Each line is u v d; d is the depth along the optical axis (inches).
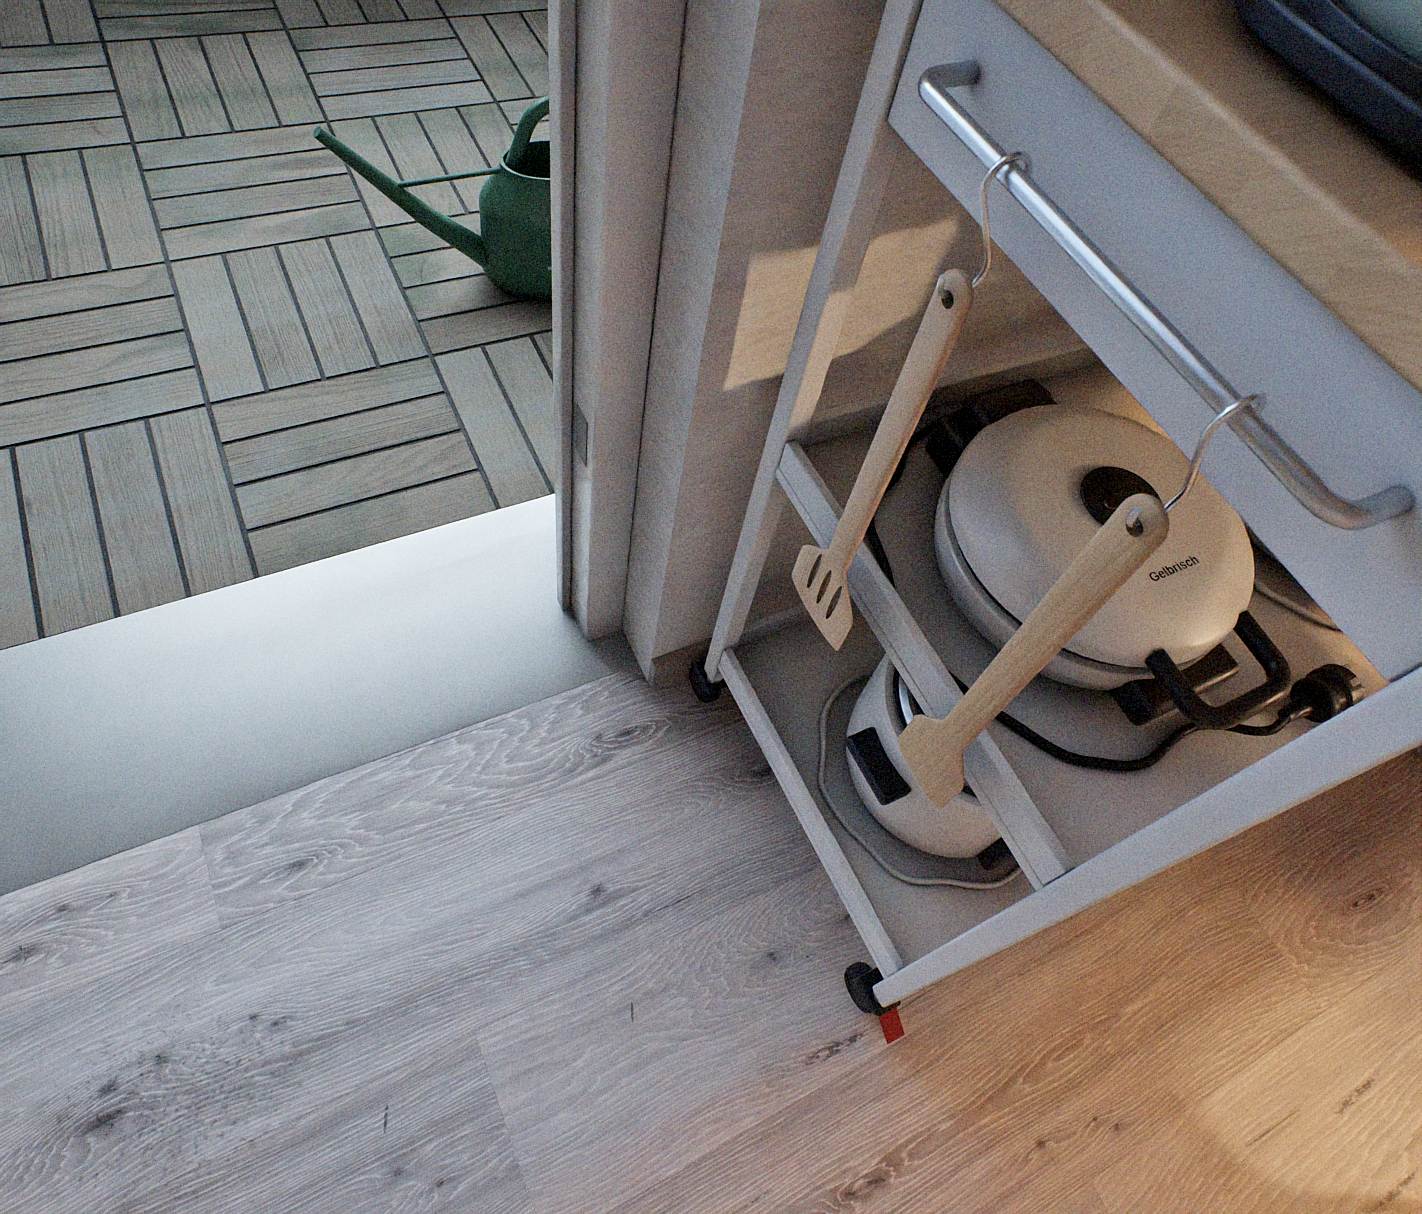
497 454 48.74
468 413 49.91
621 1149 33.05
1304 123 12.07
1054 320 33.20
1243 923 41.61
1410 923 42.97
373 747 39.34
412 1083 33.08
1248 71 12.62
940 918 34.51
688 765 41.36
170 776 37.19
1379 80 11.57
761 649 39.48
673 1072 34.66
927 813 32.27
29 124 56.54
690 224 23.80
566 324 29.20
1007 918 23.99
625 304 26.96
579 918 37.09
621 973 36.24
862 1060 35.96
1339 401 12.25
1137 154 13.77
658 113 22.24
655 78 21.45
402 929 35.77
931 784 23.11
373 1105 32.53
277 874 36.07
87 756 37.07
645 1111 33.82
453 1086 33.24
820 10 18.65
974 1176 34.43
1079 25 13.42
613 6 19.64
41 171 54.48
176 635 40.46
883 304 27.77
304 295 52.61
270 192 56.79
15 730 37.16
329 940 35.13
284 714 39.34
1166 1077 37.47
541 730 41.10
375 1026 33.84
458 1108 32.90
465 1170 31.95
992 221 16.87
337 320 51.99
